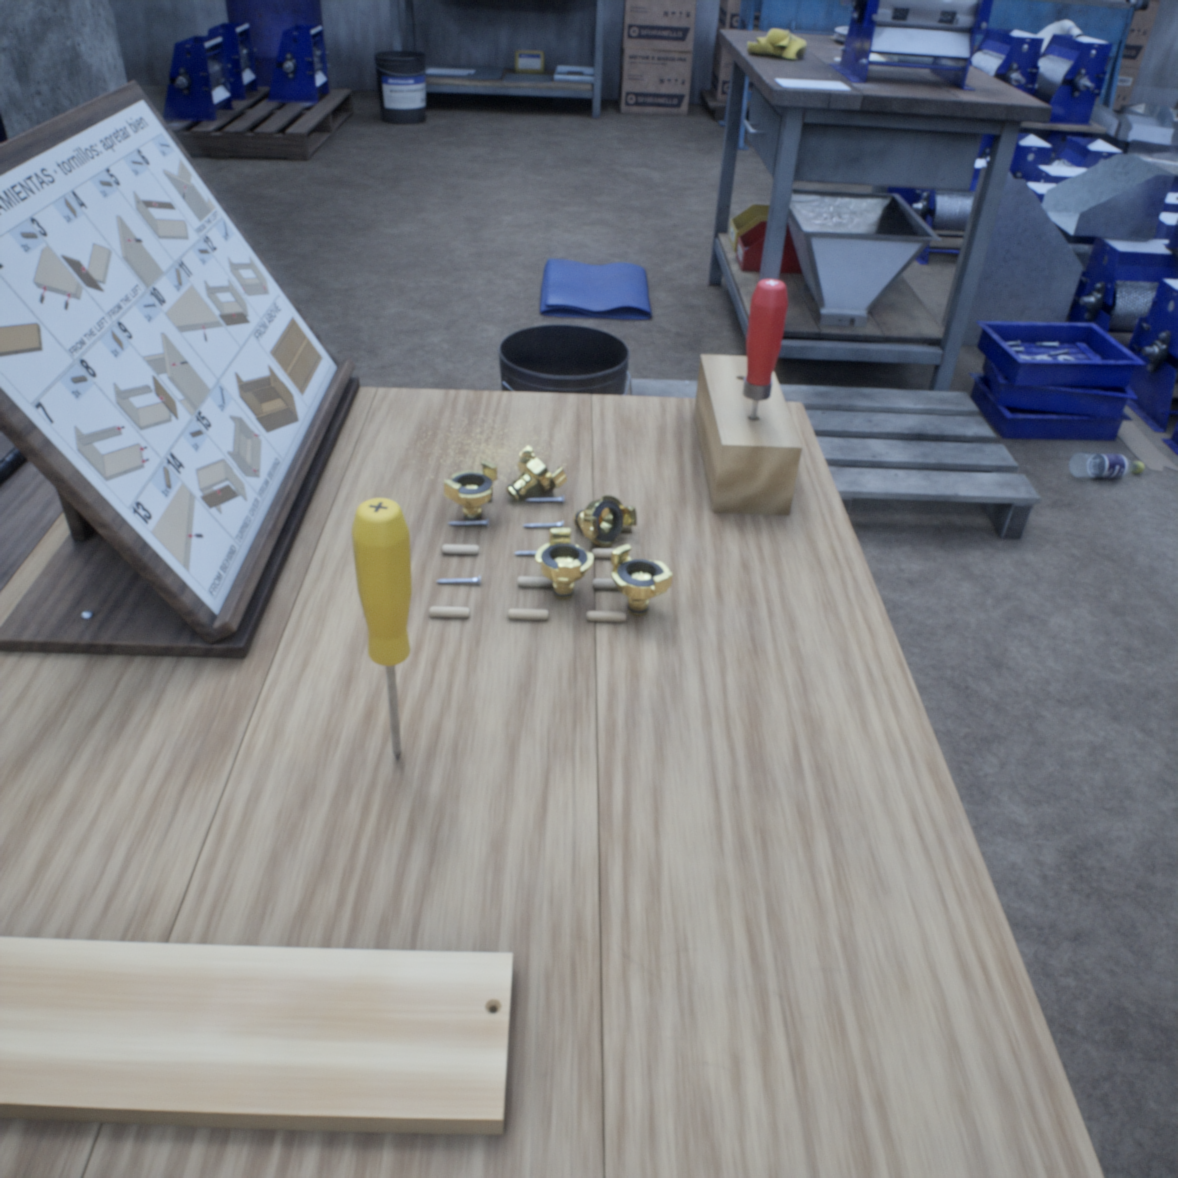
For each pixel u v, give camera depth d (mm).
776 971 512
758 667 708
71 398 629
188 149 4800
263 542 748
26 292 626
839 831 589
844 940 529
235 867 549
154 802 583
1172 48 6263
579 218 4216
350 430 969
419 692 672
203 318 815
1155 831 1595
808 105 2297
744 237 3225
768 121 2563
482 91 5829
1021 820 1605
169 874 543
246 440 805
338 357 2954
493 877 552
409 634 721
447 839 572
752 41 2939
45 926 512
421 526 836
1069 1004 1338
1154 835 1588
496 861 561
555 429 988
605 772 620
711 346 3141
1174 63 6319
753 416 869
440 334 3125
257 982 476
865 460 2334
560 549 759
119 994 467
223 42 5200
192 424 743
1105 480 2552
